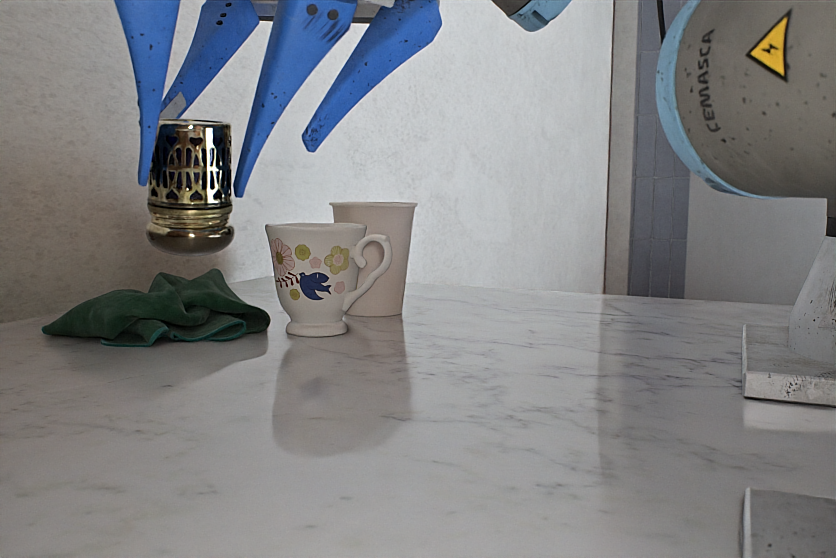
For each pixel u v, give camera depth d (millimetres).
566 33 3101
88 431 396
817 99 219
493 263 2339
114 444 377
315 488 325
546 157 2893
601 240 4140
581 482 334
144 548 268
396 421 420
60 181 838
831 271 503
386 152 1601
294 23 314
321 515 298
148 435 391
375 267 753
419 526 289
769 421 425
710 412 442
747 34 245
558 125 3051
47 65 814
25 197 798
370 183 1540
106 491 318
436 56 1828
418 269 1794
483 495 319
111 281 915
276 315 766
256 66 1163
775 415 437
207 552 266
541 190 2848
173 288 642
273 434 396
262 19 472
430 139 1820
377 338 654
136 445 376
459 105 1991
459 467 351
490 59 2209
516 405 454
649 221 4145
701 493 323
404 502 311
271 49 327
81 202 867
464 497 317
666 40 297
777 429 411
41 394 465
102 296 638
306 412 435
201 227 359
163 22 299
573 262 3469
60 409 434
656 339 661
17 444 374
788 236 3888
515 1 535
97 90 879
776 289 3935
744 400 468
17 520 289
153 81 314
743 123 255
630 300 897
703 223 4040
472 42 2059
